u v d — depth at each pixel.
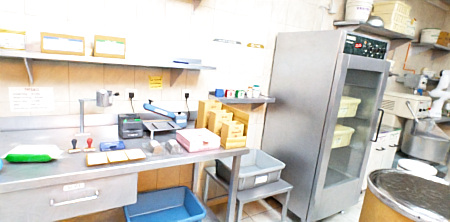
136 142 1.455
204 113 1.725
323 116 1.907
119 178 1.173
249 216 2.299
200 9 1.901
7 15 1.334
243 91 2.132
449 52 4.101
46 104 1.515
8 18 1.338
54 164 1.099
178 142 1.516
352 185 2.287
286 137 2.240
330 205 2.156
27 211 1.002
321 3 2.584
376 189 1.165
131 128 1.497
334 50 1.816
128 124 1.482
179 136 1.500
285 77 2.235
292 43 2.157
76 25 1.506
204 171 2.272
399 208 1.040
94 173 1.086
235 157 1.571
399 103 3.165
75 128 1.585
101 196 1.147
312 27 2.594
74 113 1.608
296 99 2.132
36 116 1.484
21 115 1.464
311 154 2.010
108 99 1.459
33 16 1.391
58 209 1.062
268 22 2.274
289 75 2.194
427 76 3.573
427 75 3.574
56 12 1.441
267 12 2.242
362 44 1.935
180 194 1.950
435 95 3.632
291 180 2.200
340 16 2.792
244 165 2.290
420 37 3.942
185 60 1.913
